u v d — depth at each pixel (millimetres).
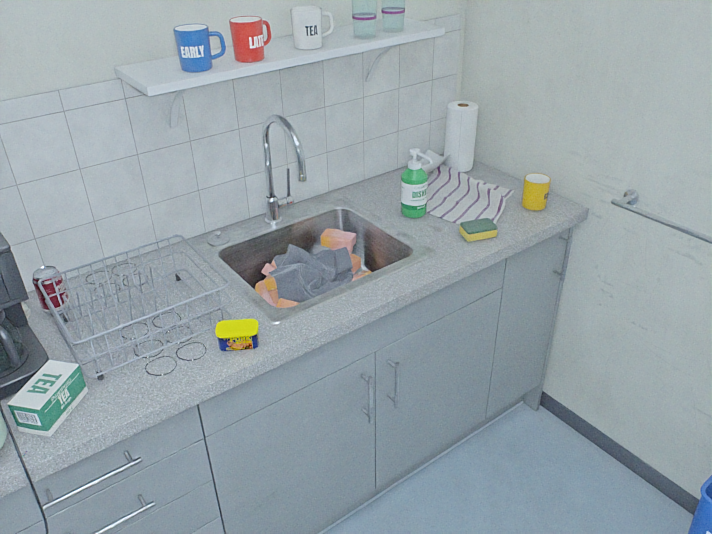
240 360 1402
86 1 1448
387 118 2133
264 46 1586
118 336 1484
